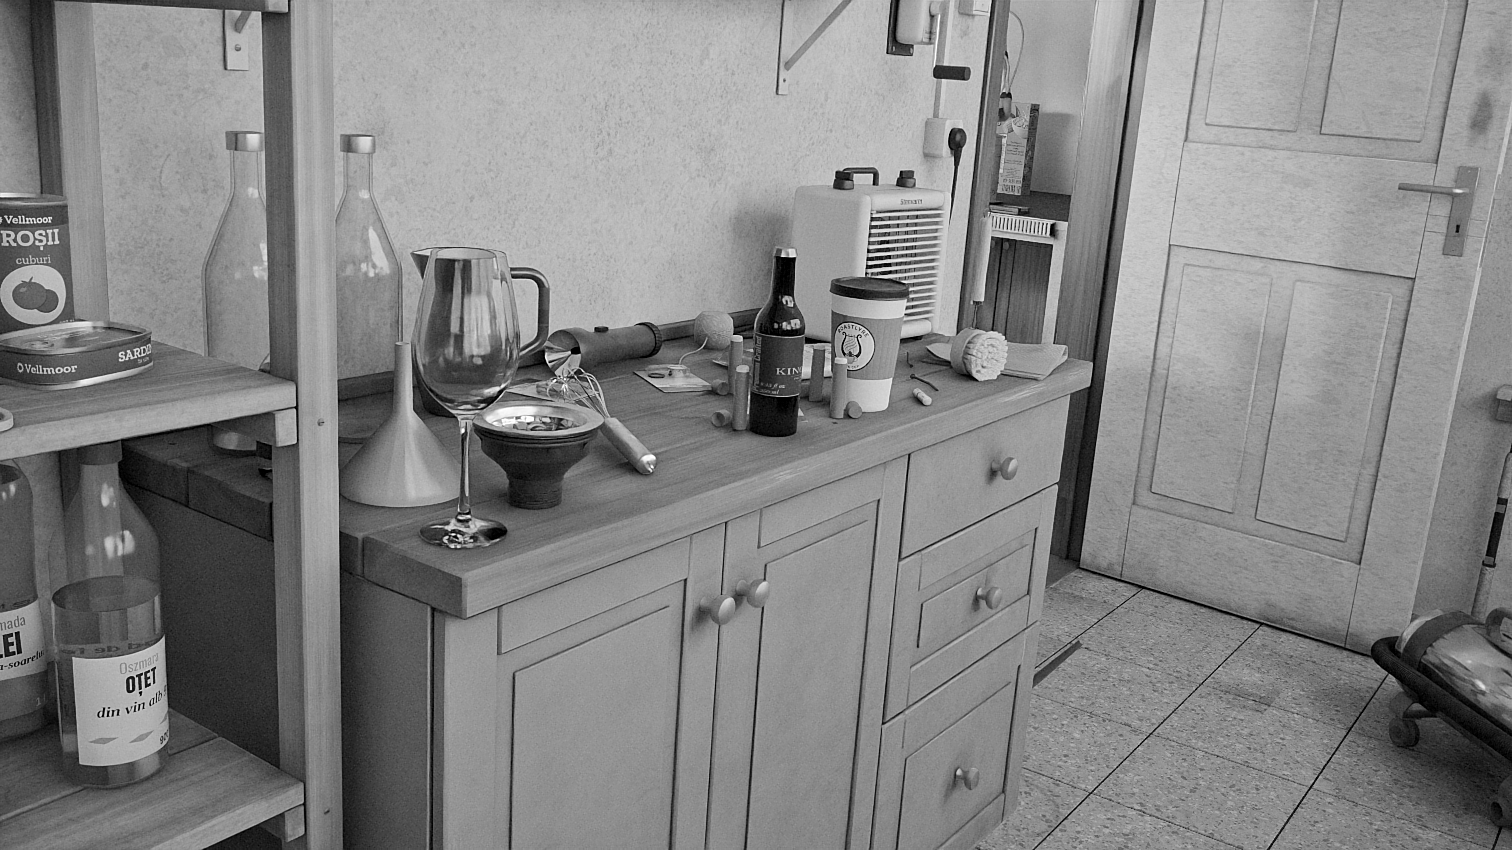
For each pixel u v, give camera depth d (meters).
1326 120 2.948
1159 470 3.321
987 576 1.879
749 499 1.299
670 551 1.256
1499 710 2.385
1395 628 3.015
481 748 1.099
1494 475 3.017
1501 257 2.937
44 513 1.240
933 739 1.843
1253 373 3.136
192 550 1.232
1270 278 3.080
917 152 2.404
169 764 1.099
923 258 1.974
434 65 1.498
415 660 1.067
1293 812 2.379
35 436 0.852
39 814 1.017
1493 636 2.531
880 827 1.753
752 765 1.463
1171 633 3.131
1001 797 2.093
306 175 0.972
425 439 1.174
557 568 1.090
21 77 1.147
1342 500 3.051
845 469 1.438
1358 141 2.919
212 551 1.213
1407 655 2.631
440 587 1.025
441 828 1.087
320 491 1.039
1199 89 3.121
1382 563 3.012
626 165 1.787
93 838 0.992
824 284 1.907
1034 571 2.012
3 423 0.832
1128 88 3.256
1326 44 2.930
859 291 1.531
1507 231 2.922
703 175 1.924
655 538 1.189
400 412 1.171
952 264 2.600
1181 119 3.149
